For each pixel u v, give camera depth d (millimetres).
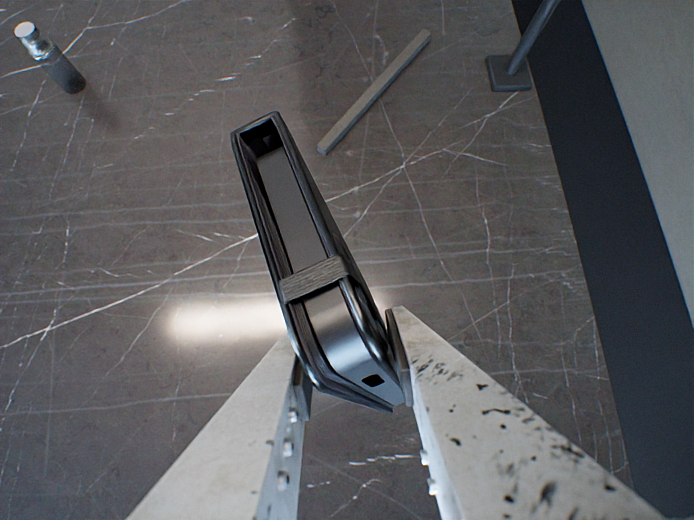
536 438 55
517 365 447
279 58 560
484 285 473
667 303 1227
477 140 530
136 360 437
